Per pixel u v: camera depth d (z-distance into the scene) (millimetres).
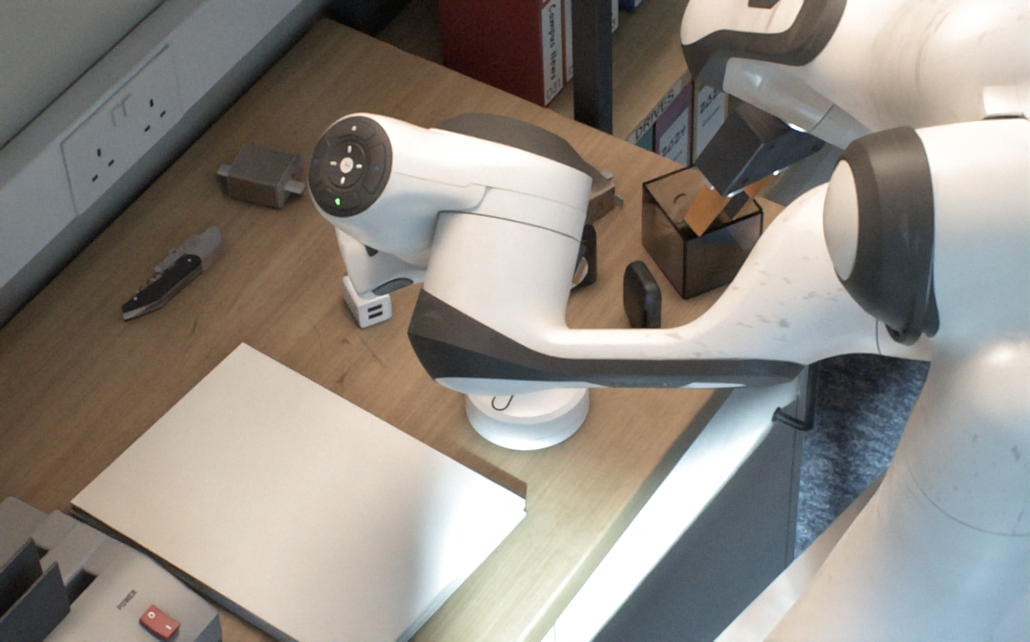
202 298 2272
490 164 1694
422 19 2631
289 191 2351
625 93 2549
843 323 1627
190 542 2070
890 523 1553
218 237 2301
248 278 2287
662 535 2284
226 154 2393
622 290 2264
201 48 2314
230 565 2054
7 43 2130
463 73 2561
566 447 2147
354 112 2426
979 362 1436
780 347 1641
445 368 1697
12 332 2252
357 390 2195
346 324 2246
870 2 1613
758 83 1800
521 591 2050
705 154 2001
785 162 2037
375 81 2453
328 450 2129
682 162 2690
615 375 1672
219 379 2185
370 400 2188
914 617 1570
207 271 2294
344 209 1699
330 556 2057
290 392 2173
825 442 3273
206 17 2301
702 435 2269
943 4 1510
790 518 2618
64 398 2199
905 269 1417
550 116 2414
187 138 2423
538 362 1682
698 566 2412
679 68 2571
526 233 1689
